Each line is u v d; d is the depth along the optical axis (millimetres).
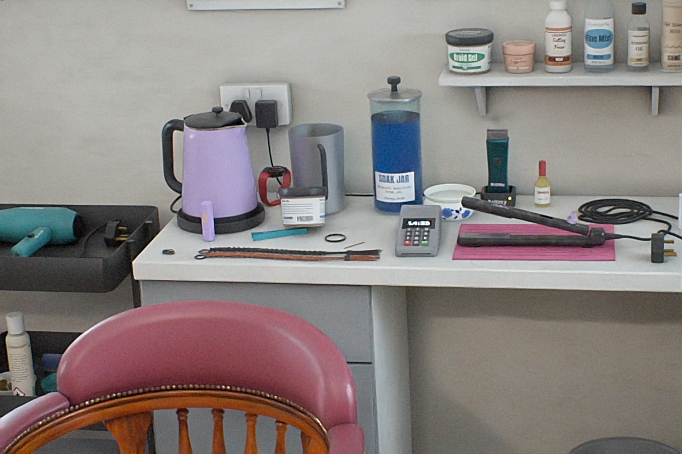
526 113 3063
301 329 2321
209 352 2414
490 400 3294
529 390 3268
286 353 2334
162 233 2981
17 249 3070
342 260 2778
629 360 3199
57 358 3319
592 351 3209
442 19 3032
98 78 3220
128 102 3225
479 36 2918
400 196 2999
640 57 2888
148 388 2448
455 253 2772
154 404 2456
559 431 3286
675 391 3202
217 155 2927
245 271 2790
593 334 3195
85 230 3277
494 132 2982
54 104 3260
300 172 3016
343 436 2205
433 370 3296
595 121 3041
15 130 3299
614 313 3170
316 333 2310
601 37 2882
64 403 2381
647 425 3241
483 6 3007
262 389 2405
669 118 3009
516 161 3101
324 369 2257
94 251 3173
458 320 3245
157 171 3265
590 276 2662
